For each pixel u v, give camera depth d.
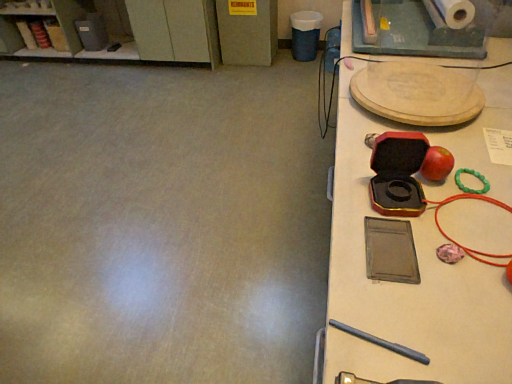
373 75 1.018
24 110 2.845
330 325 0.513
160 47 3.195
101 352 1.387
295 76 3.156
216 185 2.106
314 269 1.655
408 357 0.476
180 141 2.452
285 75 3.176
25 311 1.524
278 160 2.267
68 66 3.477
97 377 1.317
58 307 1.535
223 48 3.281
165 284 1.613
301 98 2.857
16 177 2.209
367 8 1.409
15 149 2.438
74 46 3.415
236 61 3.346
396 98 0.917
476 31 1.152
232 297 1.557
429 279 0.565
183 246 1.773
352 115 0.936
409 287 0.556
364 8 1.425
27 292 1.594
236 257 1.717
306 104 2.784
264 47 3.212
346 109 0.960
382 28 1.338
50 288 1.607
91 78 3.252
